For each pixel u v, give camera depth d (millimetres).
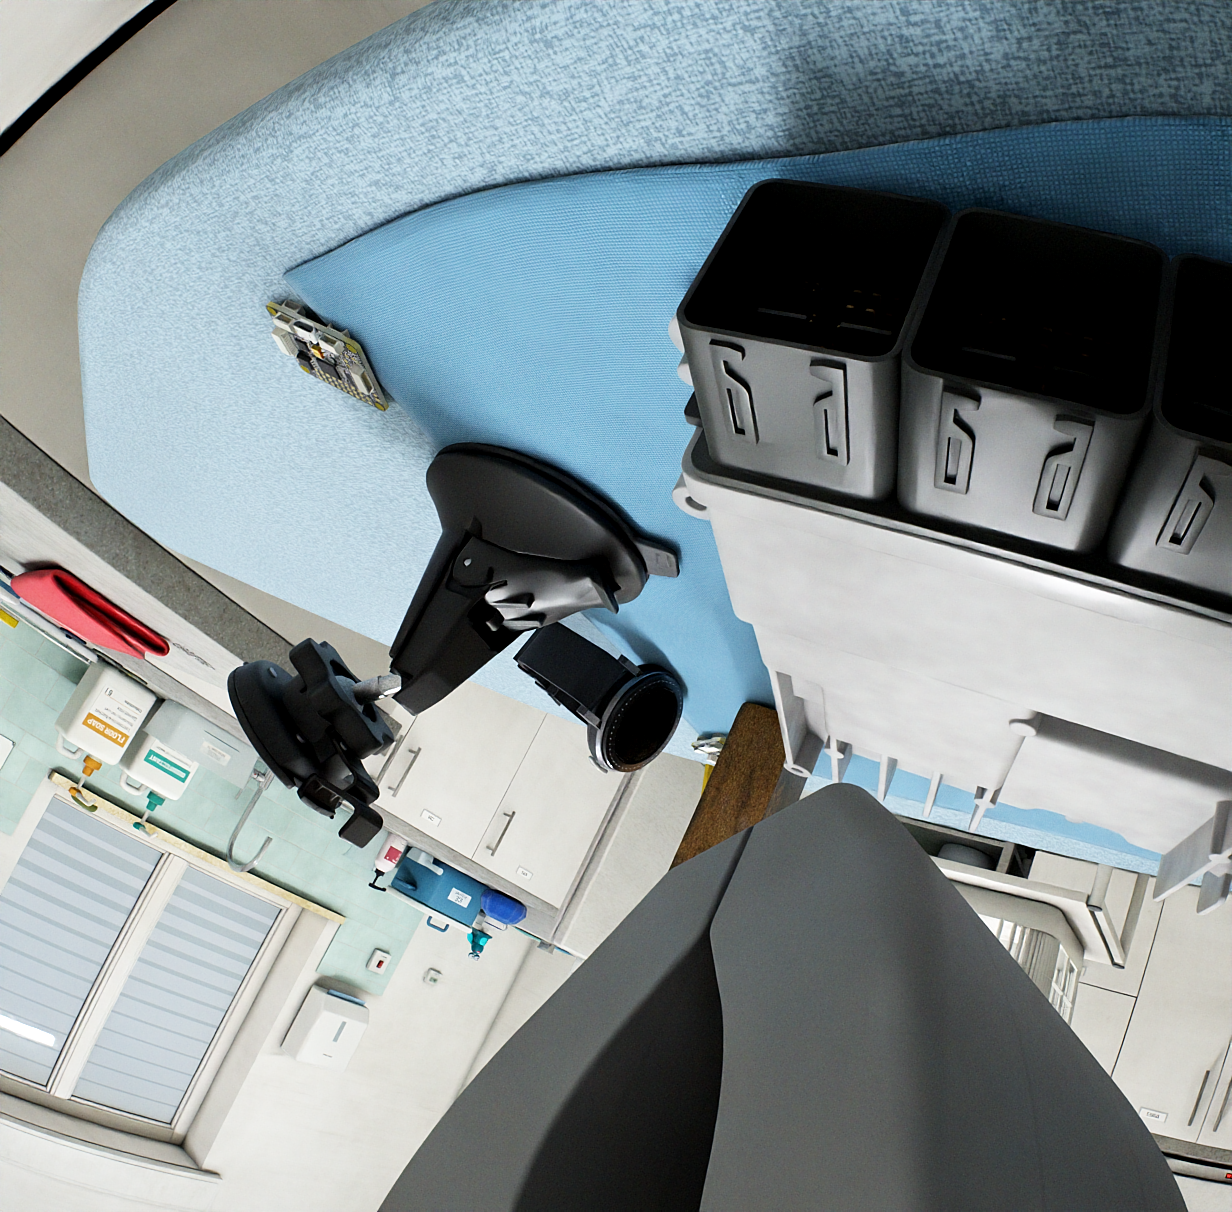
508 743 3000
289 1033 3098
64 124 555
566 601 273
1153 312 107
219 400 331
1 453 569
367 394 253
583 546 264
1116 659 137
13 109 447
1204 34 84
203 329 281
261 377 295
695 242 157
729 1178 54
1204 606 113
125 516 654
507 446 258
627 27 124
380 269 206
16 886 2464
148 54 593
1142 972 2350
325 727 263
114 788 2541
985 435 108
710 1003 90
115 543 650
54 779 2361
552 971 4011
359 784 254
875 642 170
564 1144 74
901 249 129
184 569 699
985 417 105
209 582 719
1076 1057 83
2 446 569
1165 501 102
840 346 130
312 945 3200
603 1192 74
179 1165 2749
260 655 764
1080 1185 60
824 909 78
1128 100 99
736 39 119
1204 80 90
